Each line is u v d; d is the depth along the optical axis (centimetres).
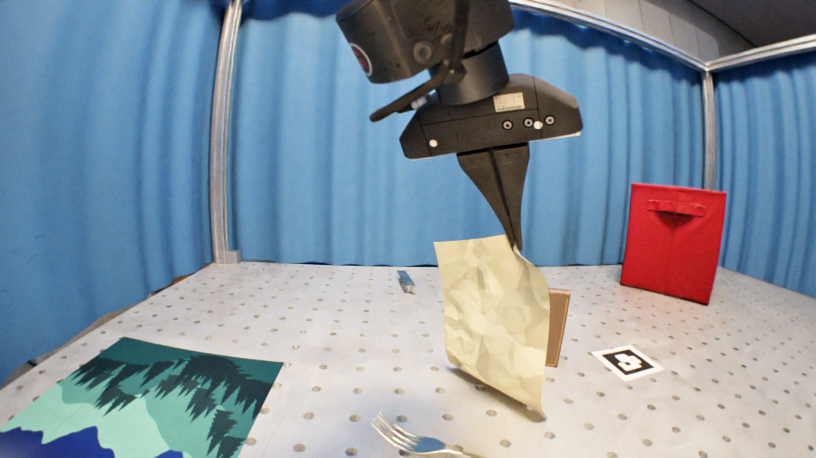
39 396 18.3
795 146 53.0
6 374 17.3
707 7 150.5
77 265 35.9
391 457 25.0
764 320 42.1
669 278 64.4
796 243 54.2
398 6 13.7
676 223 62.5
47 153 27.6
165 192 63.0
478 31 15.2
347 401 33.1
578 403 31.5
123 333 38.6
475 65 17.7
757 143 70.1
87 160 37.9
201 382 32.2
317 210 91.4
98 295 41.5
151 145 55.5
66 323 31.5
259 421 27.8
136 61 44.4
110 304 44.2
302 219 90.5
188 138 68.8
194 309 52.7
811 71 37.9
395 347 46.5
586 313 58.4
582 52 89.0
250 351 41.5
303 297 64.8
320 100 86.4
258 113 85.7
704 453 18.3
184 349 38.6
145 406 25.1
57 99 27.7
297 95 84.5
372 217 90.9
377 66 16.3
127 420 22.0
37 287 26.1
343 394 34.4
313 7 81.1
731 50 163.7
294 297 64.4
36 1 17.0
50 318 27.9
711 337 41.0
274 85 84.1
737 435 18.1
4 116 18.3
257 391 32.7
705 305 56.0
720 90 84.2
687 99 92.4
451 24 14.9
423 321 56.3
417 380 38.1
